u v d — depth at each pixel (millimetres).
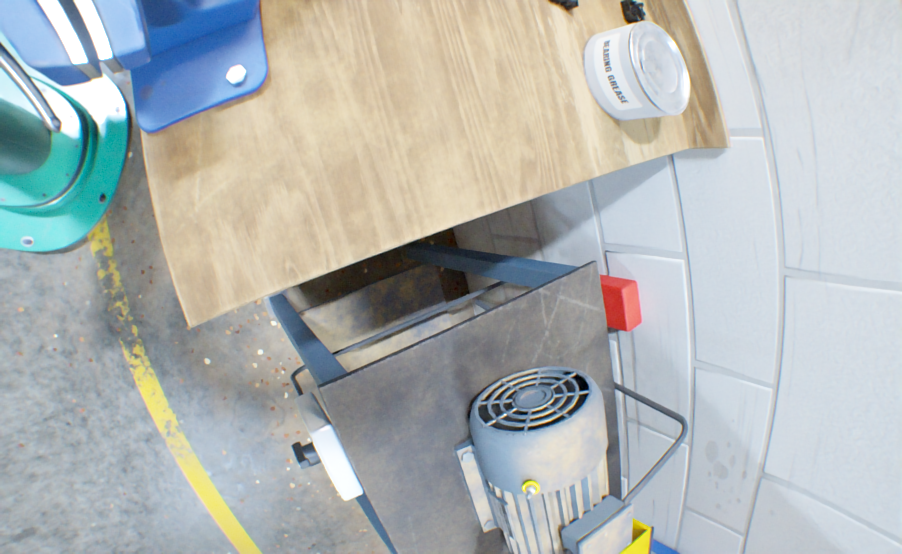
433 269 1265
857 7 355
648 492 1010
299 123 378
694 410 810
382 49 402
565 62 501
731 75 511
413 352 633
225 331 1183
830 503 536
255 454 1250
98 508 991
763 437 642
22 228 816
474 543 729
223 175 353
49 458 924
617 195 835
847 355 462
